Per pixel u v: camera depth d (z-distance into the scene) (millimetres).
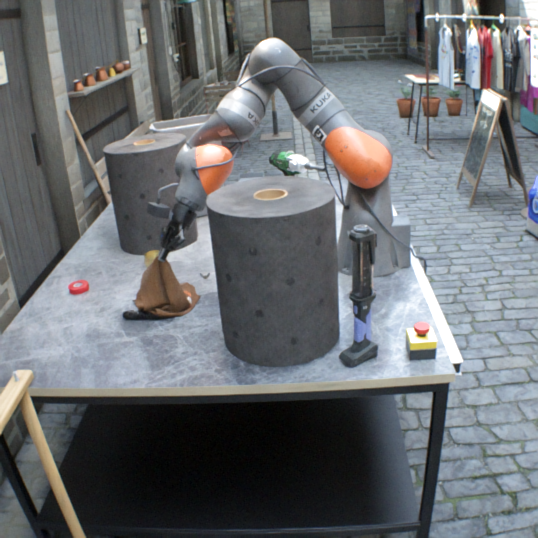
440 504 1925
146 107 5004
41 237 3075
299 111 1748
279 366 1452
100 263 2153
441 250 3884
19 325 1756
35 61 2897
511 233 4050
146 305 1707
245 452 1961
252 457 1935
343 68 14663
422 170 5634
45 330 1715
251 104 1692
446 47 5608
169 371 1473
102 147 3999
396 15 15739
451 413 2372
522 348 2741
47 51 3062
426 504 1566
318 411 2130
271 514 1692
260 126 8223
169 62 6042
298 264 1344
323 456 1908
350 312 1668
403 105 7986
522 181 4421
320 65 15721
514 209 4492
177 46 7142
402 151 6361
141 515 1717
